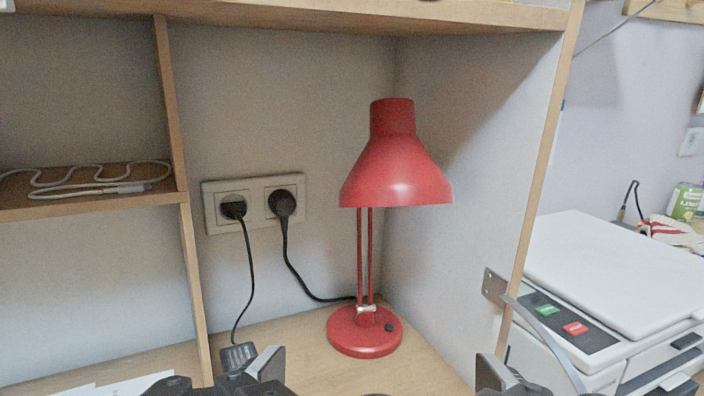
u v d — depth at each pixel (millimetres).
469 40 473
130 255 547
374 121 450
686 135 1128
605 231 798
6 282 493
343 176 651
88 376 557
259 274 648
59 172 450
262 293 664
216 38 498
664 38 942
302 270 682
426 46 546
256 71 533
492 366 153
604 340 511
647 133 1053
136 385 543
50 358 549
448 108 524
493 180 470
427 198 407
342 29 464
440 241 579
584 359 481
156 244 557
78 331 553
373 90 620
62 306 532
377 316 673
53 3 285
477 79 470
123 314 572
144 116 494
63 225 498
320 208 654
